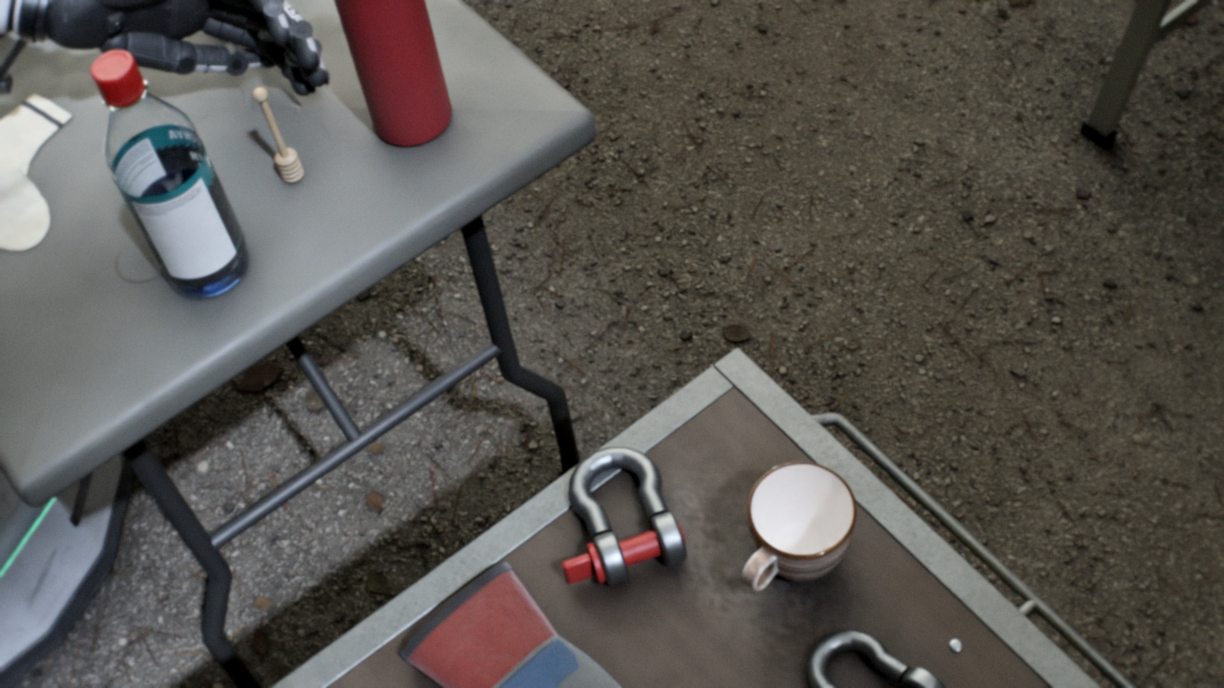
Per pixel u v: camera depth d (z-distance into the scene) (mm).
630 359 2096
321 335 2166
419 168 1326
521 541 1248
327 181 1326
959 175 2241
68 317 1262
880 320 2101
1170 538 1869
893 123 2312
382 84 1273
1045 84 2335
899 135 2297
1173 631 1797
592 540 1224
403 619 1215
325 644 1882
